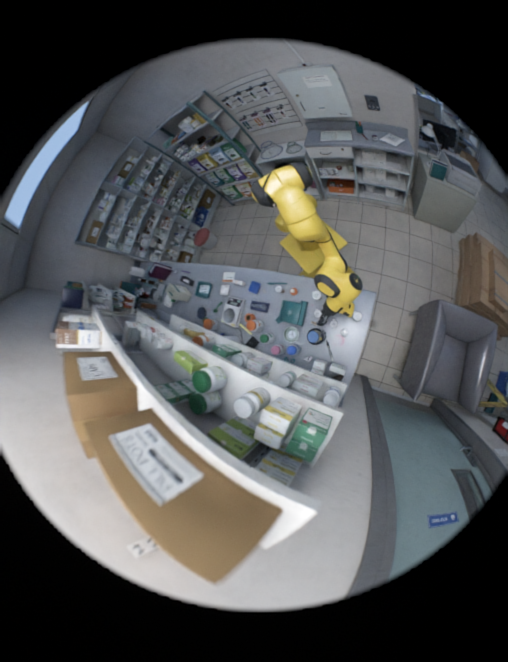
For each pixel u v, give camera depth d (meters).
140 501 0.077
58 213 0.811
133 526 0.088
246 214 2.386
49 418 0.161
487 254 0.506
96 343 0.413
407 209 1.286
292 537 0.149
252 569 0.070
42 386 0.214
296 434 0.298
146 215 1.979
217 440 0.343
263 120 0.920
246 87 0.478
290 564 0.081
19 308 0.377
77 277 1.416
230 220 2.535
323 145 0.931
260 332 1.142
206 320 1.280
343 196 1.634
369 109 0.405
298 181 0.426
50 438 0.122
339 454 0.428
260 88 0.488
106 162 1.002
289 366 0.654
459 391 0.719
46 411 0.168
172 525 0.067
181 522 0.074
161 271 1.613
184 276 1.504
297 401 0.391
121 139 0.900
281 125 0.977
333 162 1.332
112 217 1.499
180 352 0.527
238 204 2.484
